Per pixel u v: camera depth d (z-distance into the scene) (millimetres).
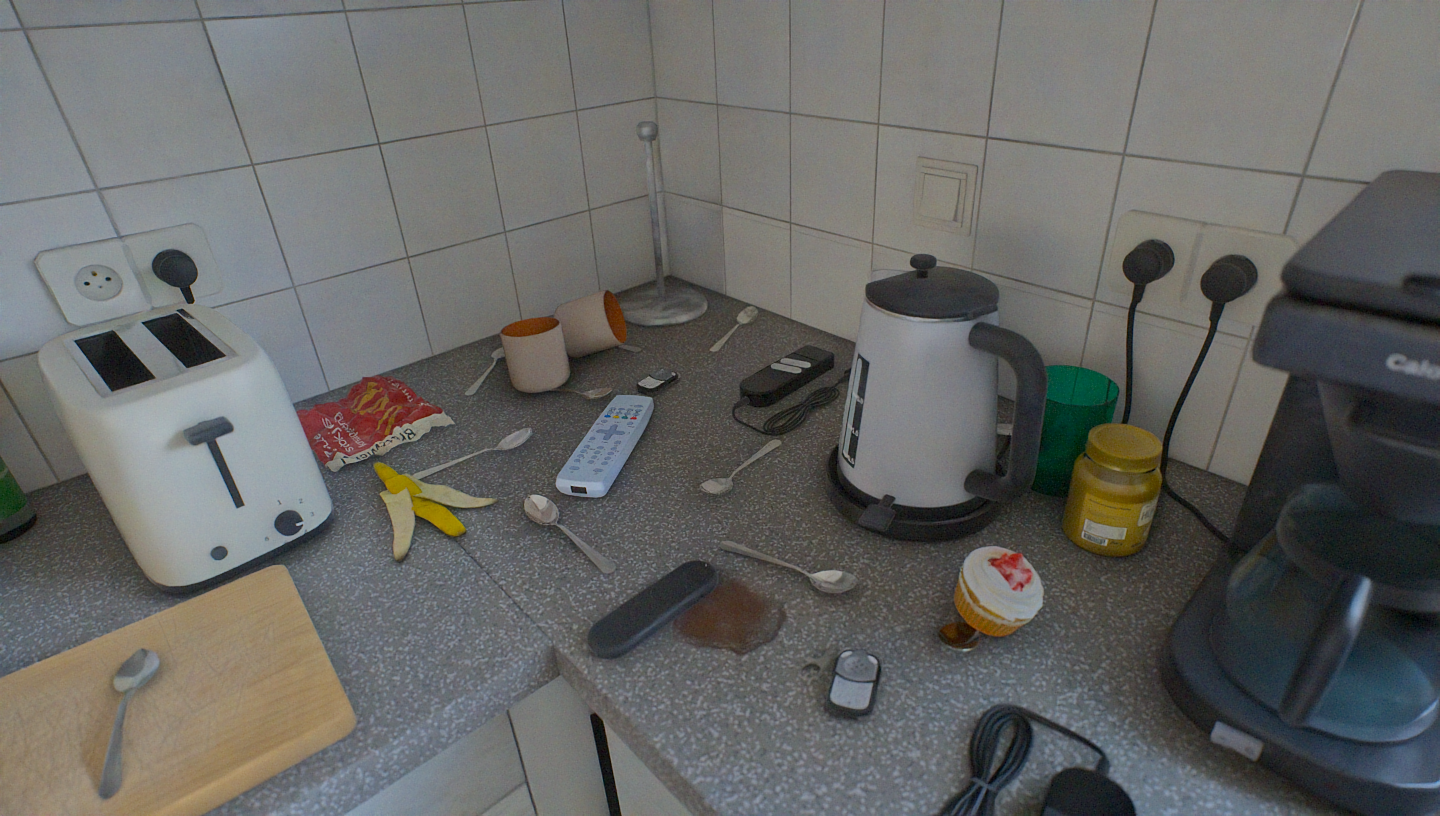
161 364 677
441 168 1040
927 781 507
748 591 671
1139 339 795
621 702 574
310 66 896
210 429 630
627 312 1208
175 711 556
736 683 585
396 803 625
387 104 966
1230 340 731
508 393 1014
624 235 1284
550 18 1071
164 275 835
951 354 650
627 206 1268
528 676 623
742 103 1094
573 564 712
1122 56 711
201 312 789
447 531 752
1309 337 397
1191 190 709
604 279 1287
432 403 999
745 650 613
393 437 916
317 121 920
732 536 738
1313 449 567
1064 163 787
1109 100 733
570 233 1212
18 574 732
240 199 894
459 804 675
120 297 838
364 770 543
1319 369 399
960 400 669
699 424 923
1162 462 784
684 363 1069
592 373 1055
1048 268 842
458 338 1143
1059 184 799
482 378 1050
